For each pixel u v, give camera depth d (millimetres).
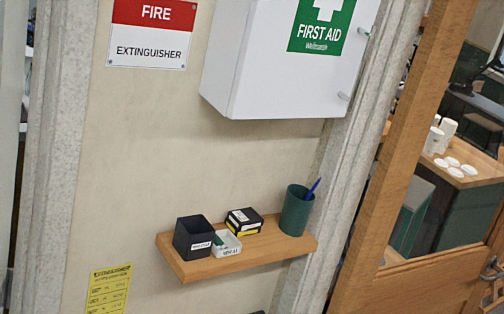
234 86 1024
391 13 1236
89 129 1010
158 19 998
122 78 1006
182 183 1205
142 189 1144
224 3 1034
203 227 1214
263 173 1355
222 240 1262
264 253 1273
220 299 1465
